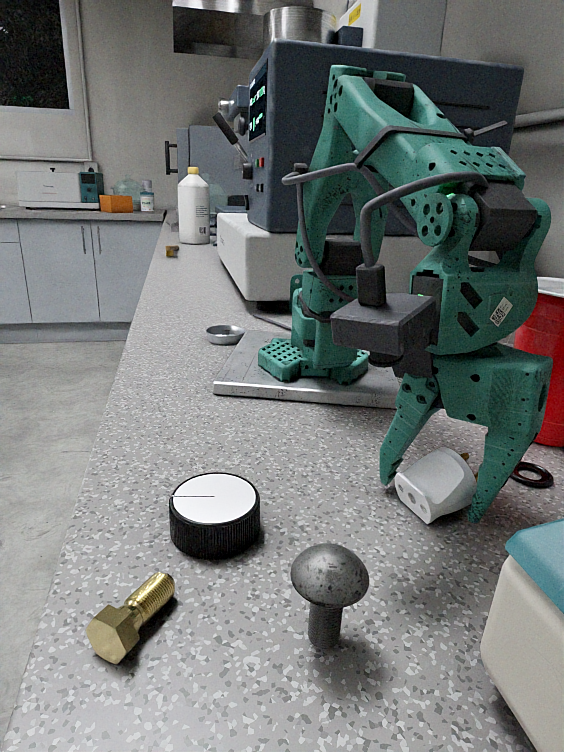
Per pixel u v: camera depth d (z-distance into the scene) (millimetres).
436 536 269
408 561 250
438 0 841
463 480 273
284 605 220
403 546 260
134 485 303
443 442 371
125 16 3084
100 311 3144
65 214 2855
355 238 396
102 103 3238
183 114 3361
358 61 619
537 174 842
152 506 284
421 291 236
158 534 262
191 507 251
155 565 240
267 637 204
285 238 686
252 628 208
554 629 139
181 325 650
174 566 240
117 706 174
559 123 788
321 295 381
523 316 239
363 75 314
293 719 172
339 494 303
